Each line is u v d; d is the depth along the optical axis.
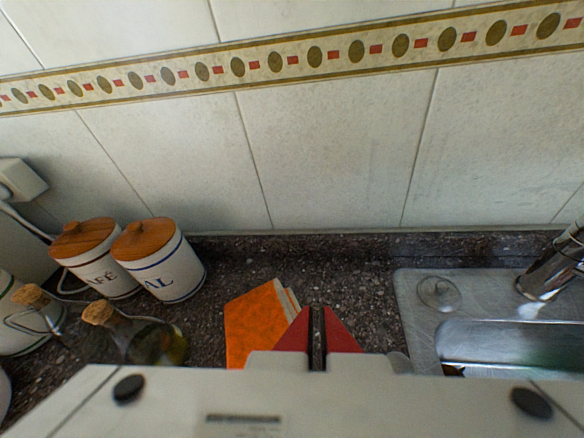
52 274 0.535
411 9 0.240
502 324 0.368
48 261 0.527
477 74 0.273
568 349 0.396
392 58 0.270
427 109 0.304
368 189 0.399
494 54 0.259
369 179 0.385
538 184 0.363
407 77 0.282
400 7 0.240
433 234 0.433
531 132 0.312
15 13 0.273
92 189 0.458
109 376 0.057
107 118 0.353
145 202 0.469
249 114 0.329
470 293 0.396
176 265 0.404
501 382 0.052
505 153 0.334
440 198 0.398
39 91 0.333
